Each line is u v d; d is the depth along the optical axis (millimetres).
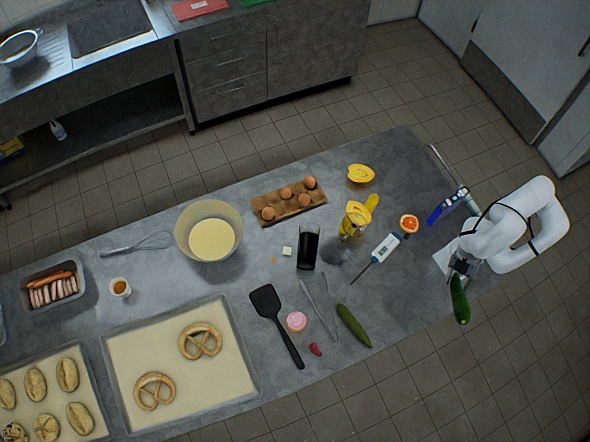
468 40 2756
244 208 1406
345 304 1235
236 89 2368
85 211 2483
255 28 2047
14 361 1195
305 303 1245
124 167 2614
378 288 1250
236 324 1209
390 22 3190
